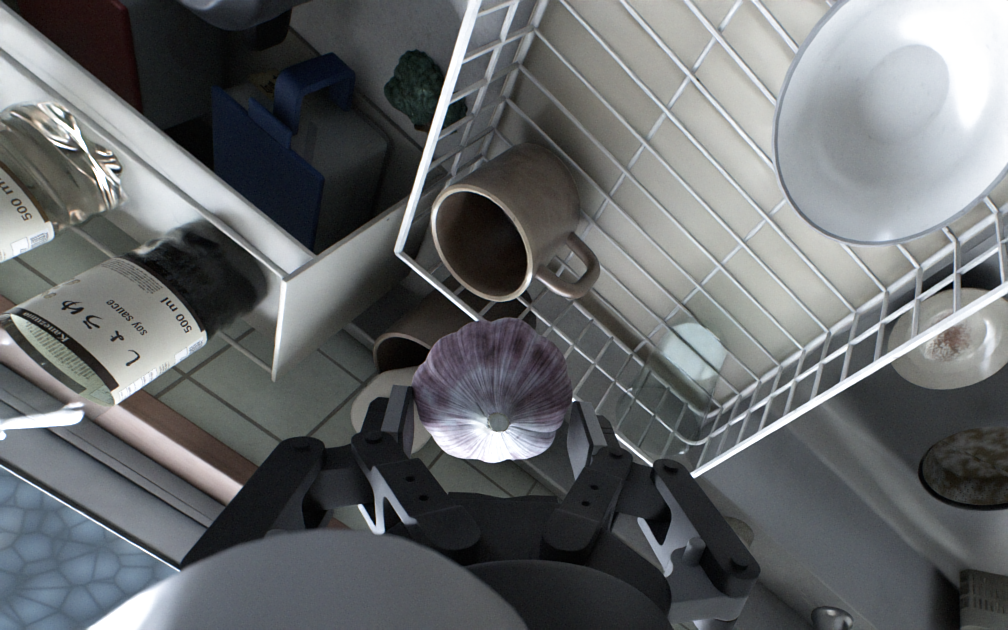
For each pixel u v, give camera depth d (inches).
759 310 17.50
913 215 11.80
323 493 6.17
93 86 12.97
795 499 27.74
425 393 7.52
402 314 22.31
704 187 15.41
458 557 4.75
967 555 31.25
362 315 21.30
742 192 14.39
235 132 15.60
